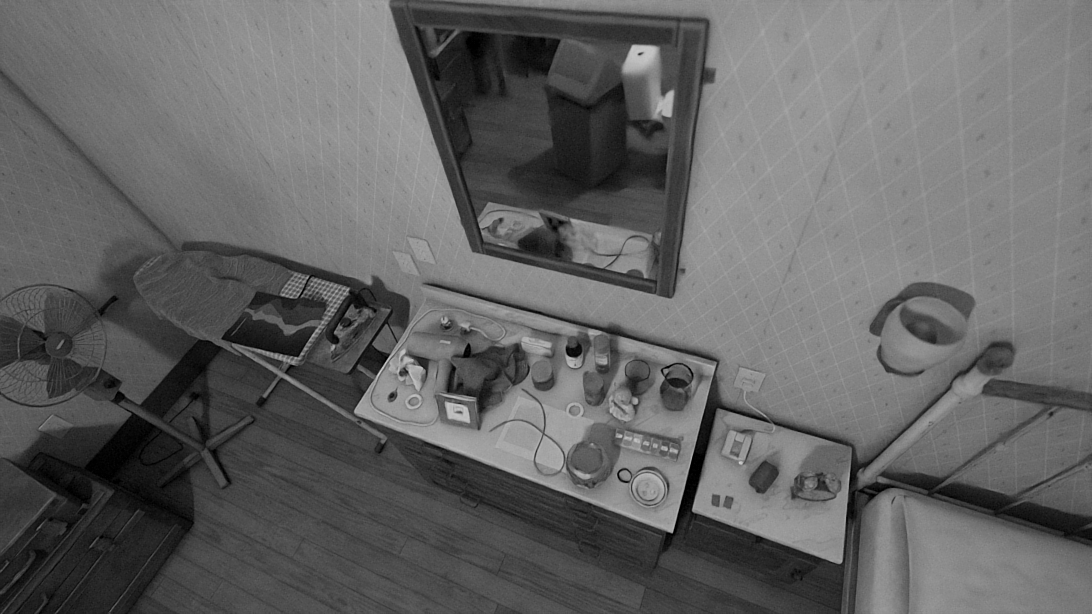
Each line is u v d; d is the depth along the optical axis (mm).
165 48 1458
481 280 1789
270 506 2472
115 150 2075
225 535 2416
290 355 1880
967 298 1098
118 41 1515
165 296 2128
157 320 2685
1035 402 1172
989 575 1355
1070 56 724
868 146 927
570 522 1849
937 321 1061
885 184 970
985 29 736
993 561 1367
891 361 1071
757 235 1179
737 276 1305
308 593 2227
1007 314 1091
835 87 871
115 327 2506
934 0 732
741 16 841
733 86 935
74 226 2253
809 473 1509
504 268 1677
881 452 1681
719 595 2047
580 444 1466
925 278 1099
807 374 1509
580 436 1574
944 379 1312
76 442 2470
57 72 1778
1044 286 1009
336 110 1390
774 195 1080
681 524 2215
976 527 1424
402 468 2506
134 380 2651
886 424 1553
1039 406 1261
